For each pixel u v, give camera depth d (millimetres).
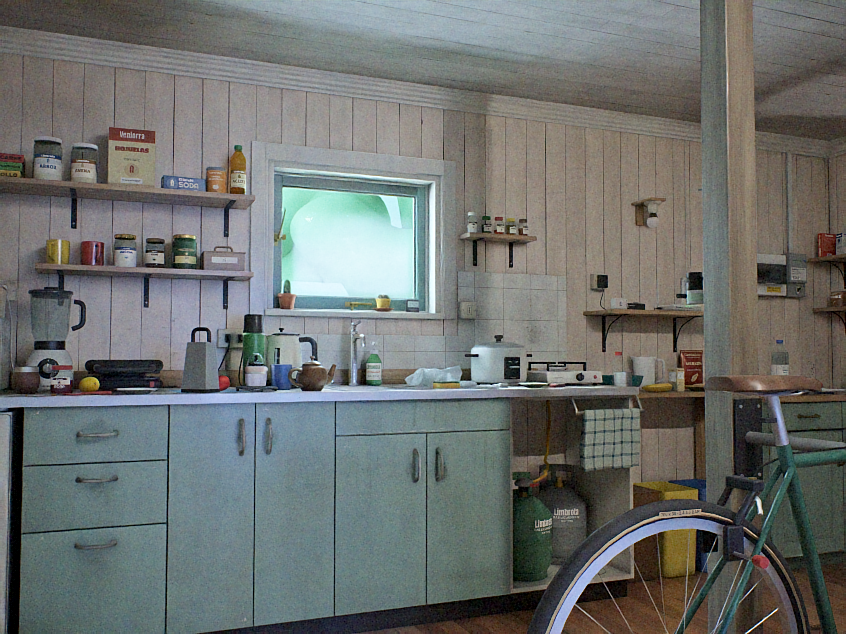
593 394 3264
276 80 3372
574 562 1441
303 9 2818
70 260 3061
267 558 2768
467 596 3047
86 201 3091
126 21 2921
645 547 3627
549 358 3831
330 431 2870
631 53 3223
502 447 3128
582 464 3216
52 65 3065
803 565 3857
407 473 2975
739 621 2061
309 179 3520
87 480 2523
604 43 3121
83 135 3096
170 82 3227
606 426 3234
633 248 4053
